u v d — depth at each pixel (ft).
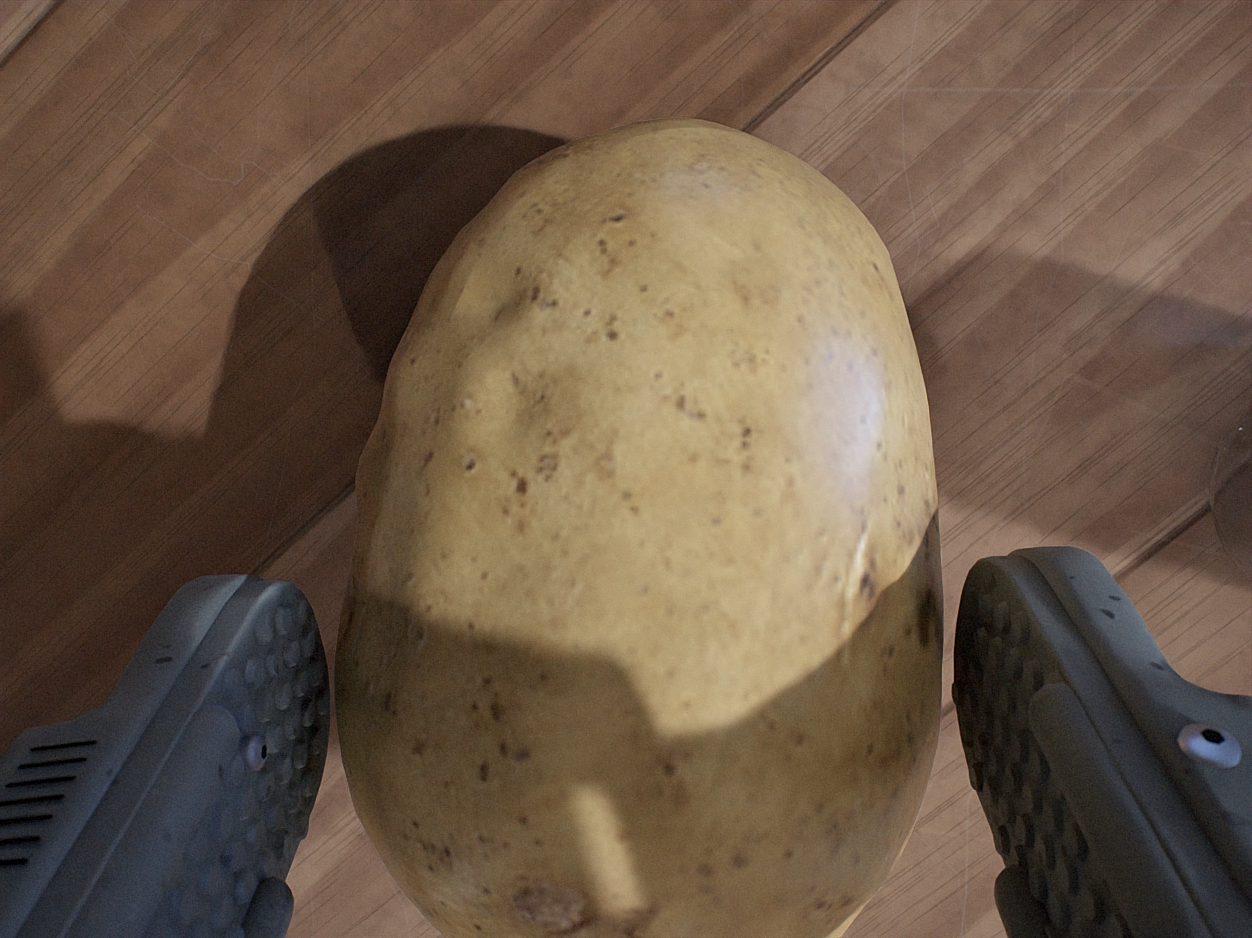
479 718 0.291
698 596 0.282
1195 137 0.467
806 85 0.480
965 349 0.487
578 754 0.279
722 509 0.286
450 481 0.309
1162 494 0.486
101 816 0.236
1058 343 0.483
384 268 0.509
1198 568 0.488
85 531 0.540
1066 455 0.488
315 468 0.524
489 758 0.288
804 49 0.479
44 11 0.511
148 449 0.532
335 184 0.507
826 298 0.309
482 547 0.299
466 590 0.300
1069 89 0.470
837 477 0.300
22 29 0.513
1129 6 0.463
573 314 0.301
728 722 0.279
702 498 0.286
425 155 0.501
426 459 0.320
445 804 0.297
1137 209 0.473
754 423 0.291
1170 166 0.469
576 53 0.489
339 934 0.553
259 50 0.503
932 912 0.520
